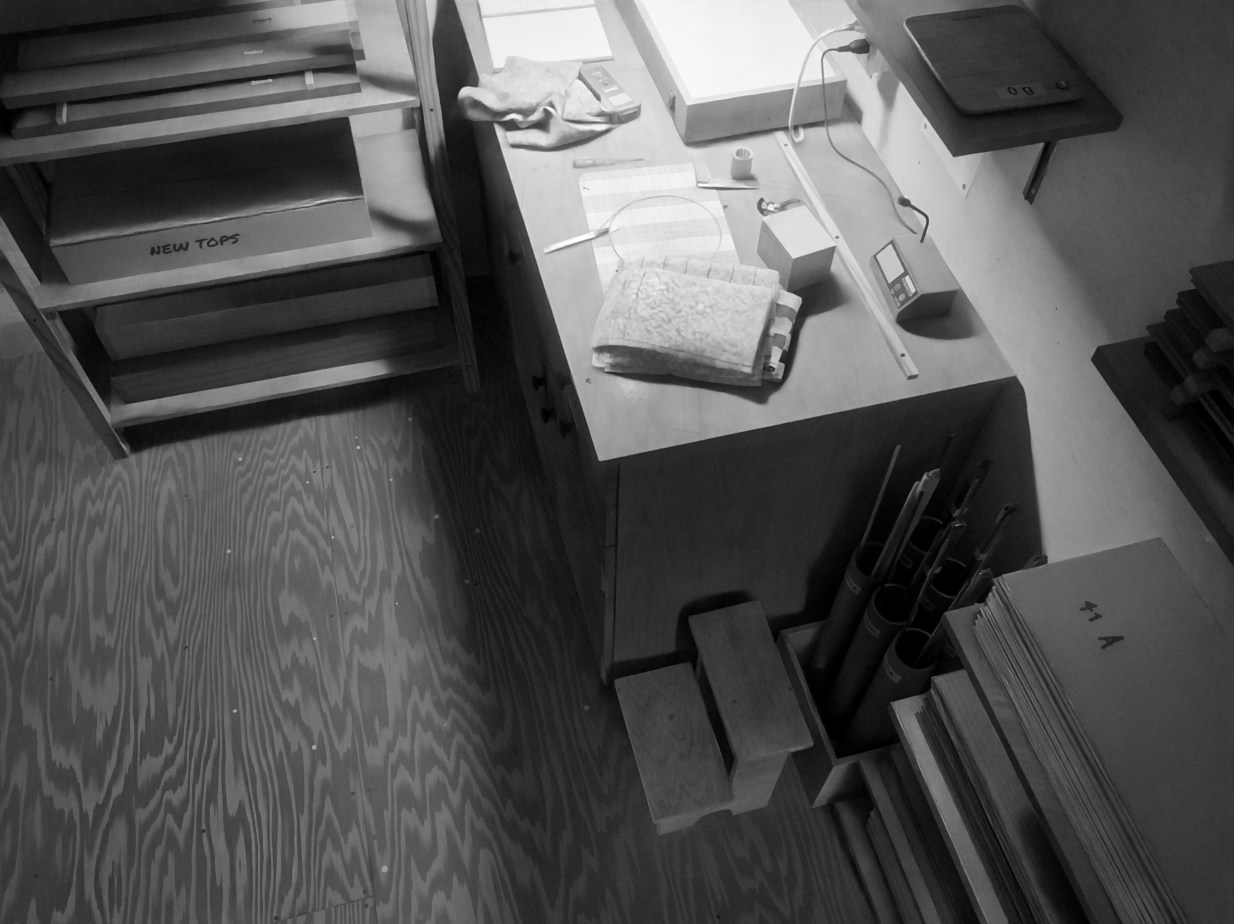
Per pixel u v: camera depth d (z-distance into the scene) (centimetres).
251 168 223.8
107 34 199.1
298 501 250.2
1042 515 161.8
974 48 131.2
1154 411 91.1
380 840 204.8
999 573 178.4
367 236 228.2
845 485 175.3
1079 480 150.5
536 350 211.9
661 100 196.9
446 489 252.9
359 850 203.6
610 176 183.6
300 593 235.9
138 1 211.8
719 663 184.6
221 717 218.7
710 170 185.4
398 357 260.0
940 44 131.6
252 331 248.3
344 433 262.2
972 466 180.1
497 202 230.5
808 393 156.1
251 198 218.3
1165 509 133.7
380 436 261.8
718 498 167.8
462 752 215.3
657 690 202.7
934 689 151.3
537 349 209.8
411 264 250.8
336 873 201.1
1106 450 143.0
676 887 200.7
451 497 251.6
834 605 192.4
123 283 219.2
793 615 212.2
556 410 199.0
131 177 221.5
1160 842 107.7
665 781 192.4
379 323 253.0
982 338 163.2
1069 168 138.7
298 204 217.5
